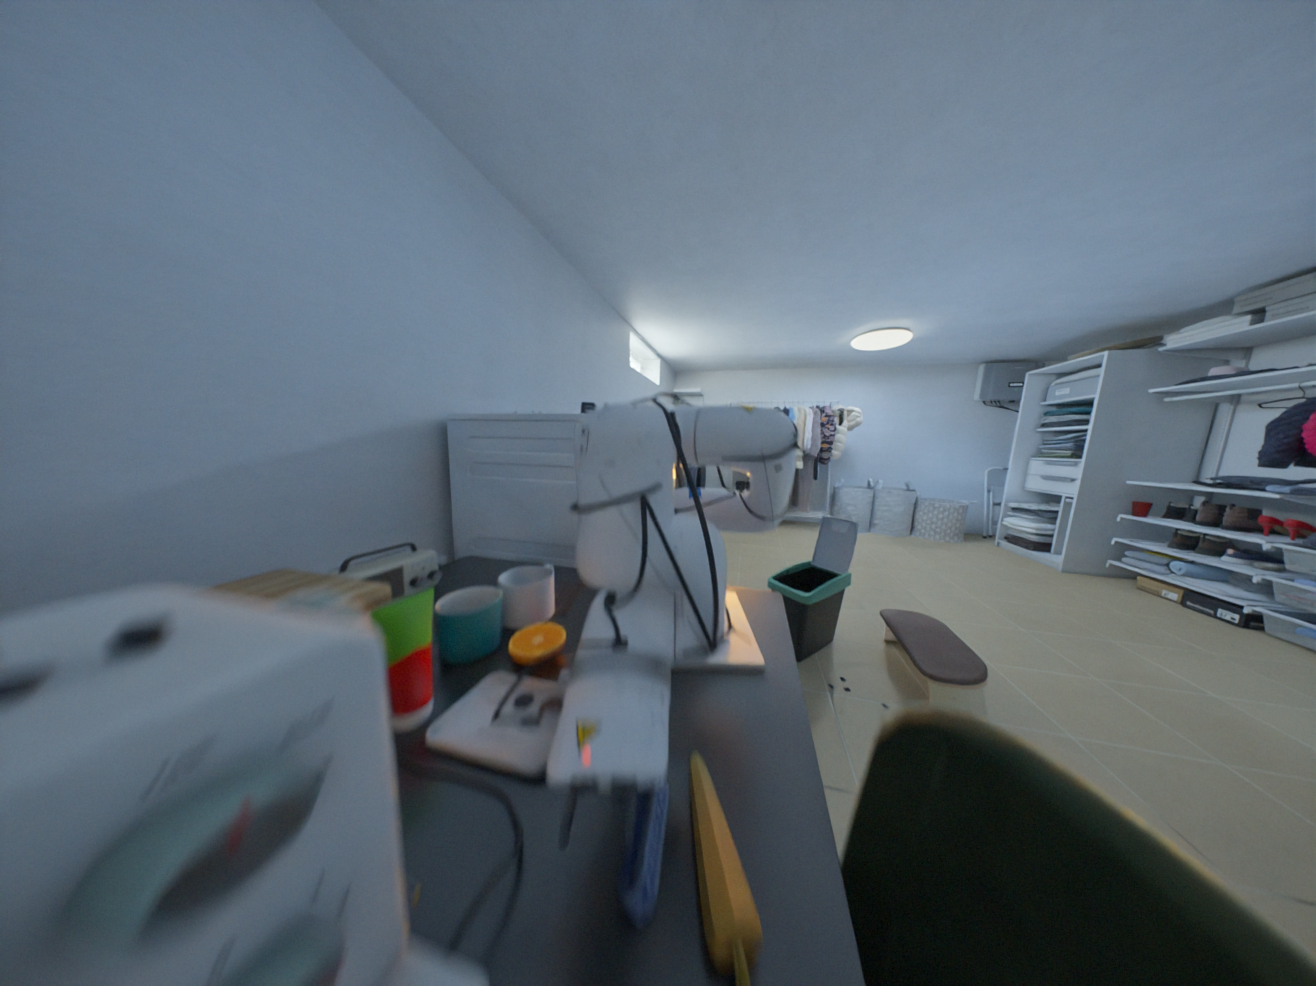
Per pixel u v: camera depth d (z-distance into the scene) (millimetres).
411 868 217
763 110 830
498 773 281
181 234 519
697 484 1880
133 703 85
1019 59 709
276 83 605
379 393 809
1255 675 1242
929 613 1657
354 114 721
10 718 80
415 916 196
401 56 732
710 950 177
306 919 117
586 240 1378
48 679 93
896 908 251
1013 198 1096
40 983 71
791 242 1358
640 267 1578
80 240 443
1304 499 1460
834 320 2169
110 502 477
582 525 246
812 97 796
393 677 309
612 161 990
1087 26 652
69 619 122
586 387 1803
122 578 491
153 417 506
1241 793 802
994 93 777
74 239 439
